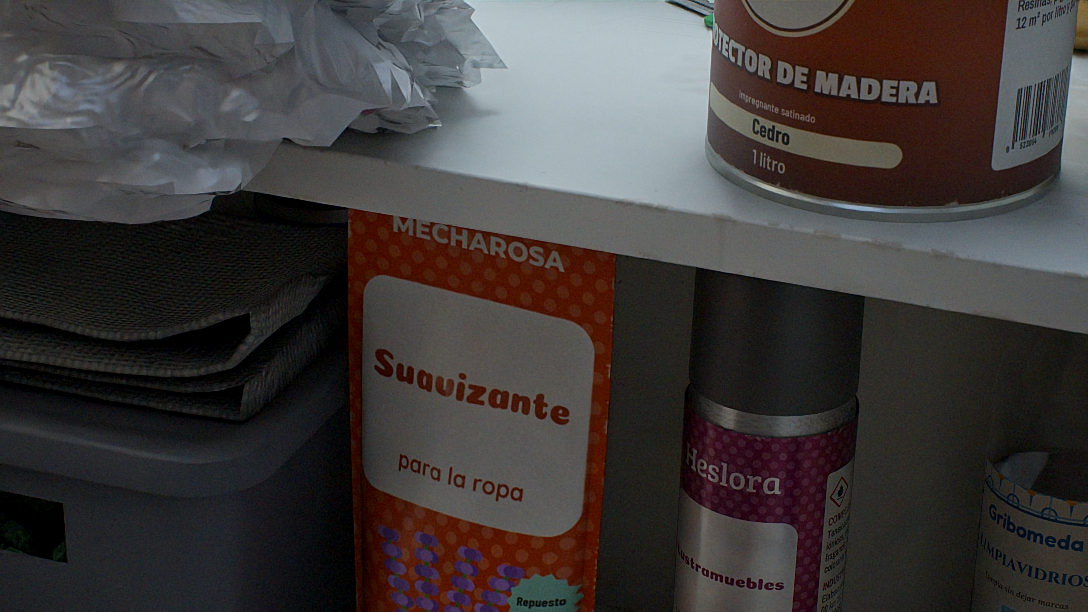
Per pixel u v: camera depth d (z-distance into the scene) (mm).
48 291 960
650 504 1119
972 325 1038
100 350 927
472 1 968
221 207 1139
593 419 916
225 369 911
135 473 902
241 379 919
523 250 906
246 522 931
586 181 808
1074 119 870
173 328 912
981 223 786
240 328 949
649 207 793
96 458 905
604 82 891
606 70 902
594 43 928
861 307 880
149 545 925
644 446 1110
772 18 779
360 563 990
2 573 954
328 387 954
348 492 1025
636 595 1138
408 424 948
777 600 903
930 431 1061
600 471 922
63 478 925
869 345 1056
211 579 930
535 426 924
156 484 901
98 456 905
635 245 799
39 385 940
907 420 1063
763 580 900
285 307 928
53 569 945
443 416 937
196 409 925
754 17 784
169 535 921
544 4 967
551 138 841
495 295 918
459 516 942
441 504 945
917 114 772
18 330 941
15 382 944
